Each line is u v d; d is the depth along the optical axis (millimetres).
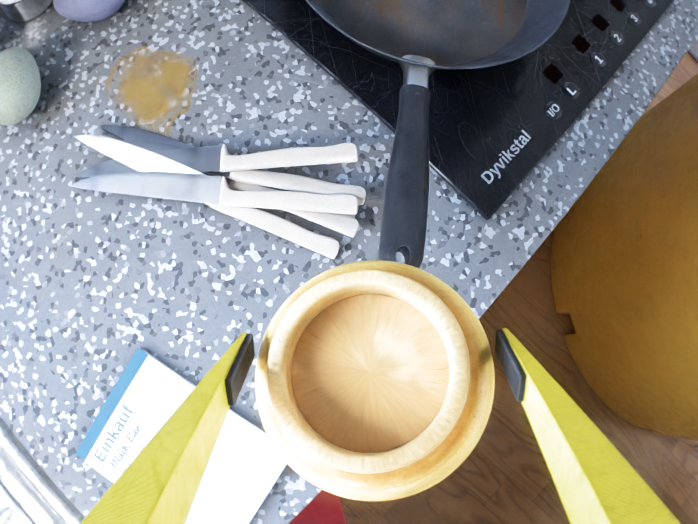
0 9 449
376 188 445
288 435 167
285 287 424
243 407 404
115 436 383
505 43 471
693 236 815
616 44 490
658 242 921
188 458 116
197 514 378
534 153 457
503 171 451
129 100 441
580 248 1238
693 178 820
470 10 474
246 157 412
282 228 421
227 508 381
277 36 464
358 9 464
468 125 456
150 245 420
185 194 415
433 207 446
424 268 436
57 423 387
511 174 452
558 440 116
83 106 437
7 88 379
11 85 380
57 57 444
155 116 440
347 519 1243
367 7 465
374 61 460
